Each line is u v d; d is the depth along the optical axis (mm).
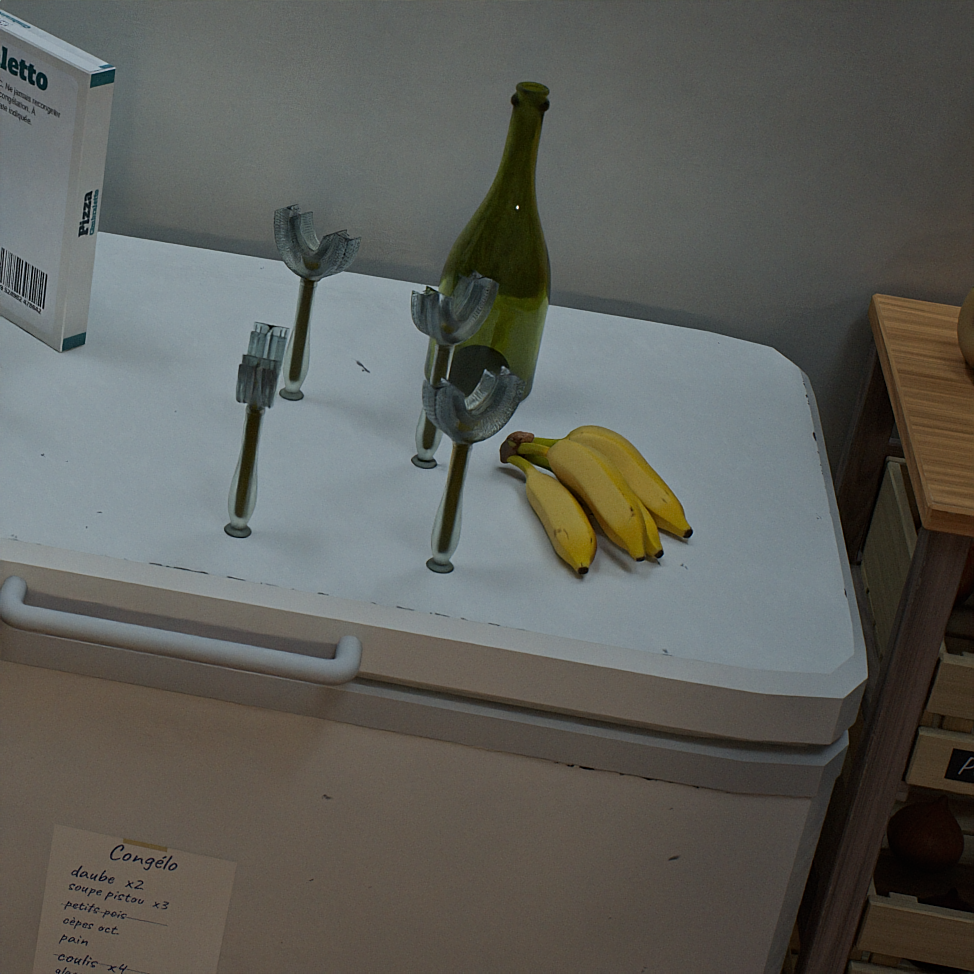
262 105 2457
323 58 2426
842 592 1981
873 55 2333
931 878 2470
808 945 2277
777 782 1901
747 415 2237
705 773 1900
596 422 2196
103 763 1992
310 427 2137
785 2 2326
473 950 2008
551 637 1884
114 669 1950
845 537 2494
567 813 1937
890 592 2349
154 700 1958
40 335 2229
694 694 1872
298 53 2428
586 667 1877
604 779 1919
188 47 2445
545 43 2382
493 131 2428
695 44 2358
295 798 1975
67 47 2145
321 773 1961
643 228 2444
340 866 1995
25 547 1928
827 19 2326
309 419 2150
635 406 2231
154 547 1940
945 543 2076
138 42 2451
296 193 2490
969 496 2069
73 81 2115
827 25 2329
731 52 2355
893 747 2166
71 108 2125
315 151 2468
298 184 2486
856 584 2472
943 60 2324
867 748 2173
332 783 1963
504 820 1950
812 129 2373
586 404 2225
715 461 2154
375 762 1948
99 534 1949
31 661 1960
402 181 2466
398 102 2432
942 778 2169
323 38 2417
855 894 2236
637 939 1977
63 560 1923
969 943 2235
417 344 2299
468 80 2410
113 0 2438
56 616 1886
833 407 2489
